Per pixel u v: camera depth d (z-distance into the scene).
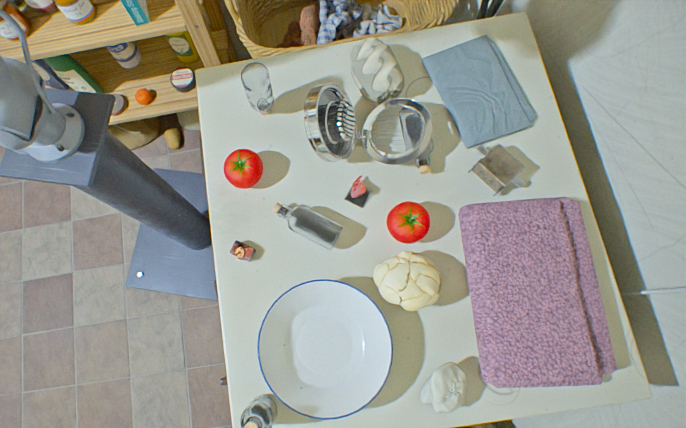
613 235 0.642
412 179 0.589
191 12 0.891
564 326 0.491
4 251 1.529
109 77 1.308
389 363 0.494
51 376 1.414
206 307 1.425
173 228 1.139
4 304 1.483
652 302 0.587
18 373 1.424
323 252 0.576
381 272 0.518
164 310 1.433
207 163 0.619
